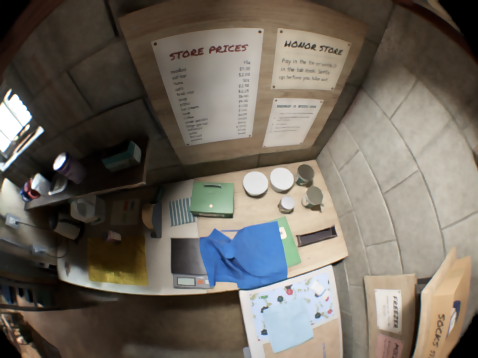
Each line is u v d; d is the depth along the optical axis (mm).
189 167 809
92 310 1139
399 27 145
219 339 1147
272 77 393
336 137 704
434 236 217
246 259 657
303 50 314
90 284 606
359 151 571
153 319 1211
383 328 309
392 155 393
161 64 303
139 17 180
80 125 400
